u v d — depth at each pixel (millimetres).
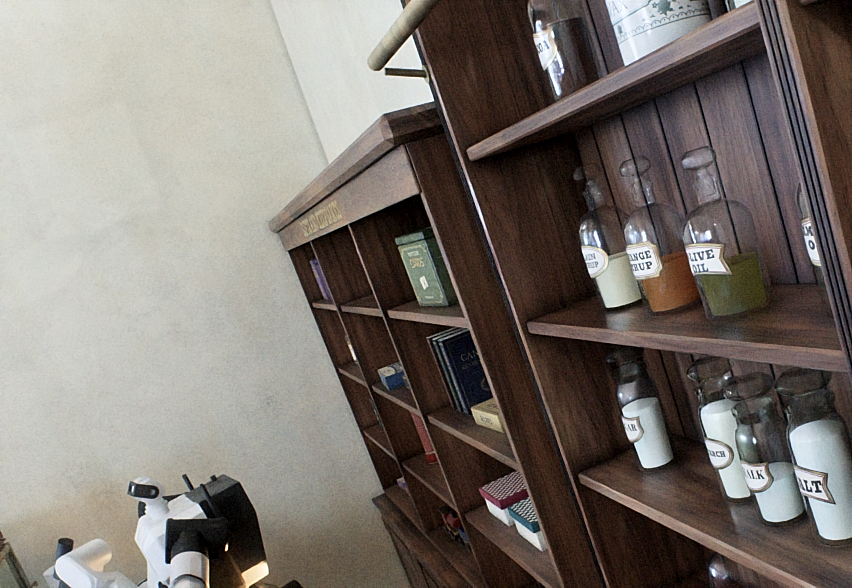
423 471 2638
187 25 3090
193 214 3156
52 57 2893
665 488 1221
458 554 2624
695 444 1358
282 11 3083
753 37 693
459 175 1360
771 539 983
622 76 808
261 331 3299
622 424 1427
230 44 3165
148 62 3040
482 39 1268
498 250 1304
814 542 947
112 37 2976
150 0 3023
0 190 2854
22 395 2934
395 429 2802
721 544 1012
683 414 1383
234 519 2334
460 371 1939
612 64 1167
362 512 3530
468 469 2161
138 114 3040
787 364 750
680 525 1097
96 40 2953
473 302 1386
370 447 3485
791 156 919
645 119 1146
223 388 3251
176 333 3160
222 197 3198
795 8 578
